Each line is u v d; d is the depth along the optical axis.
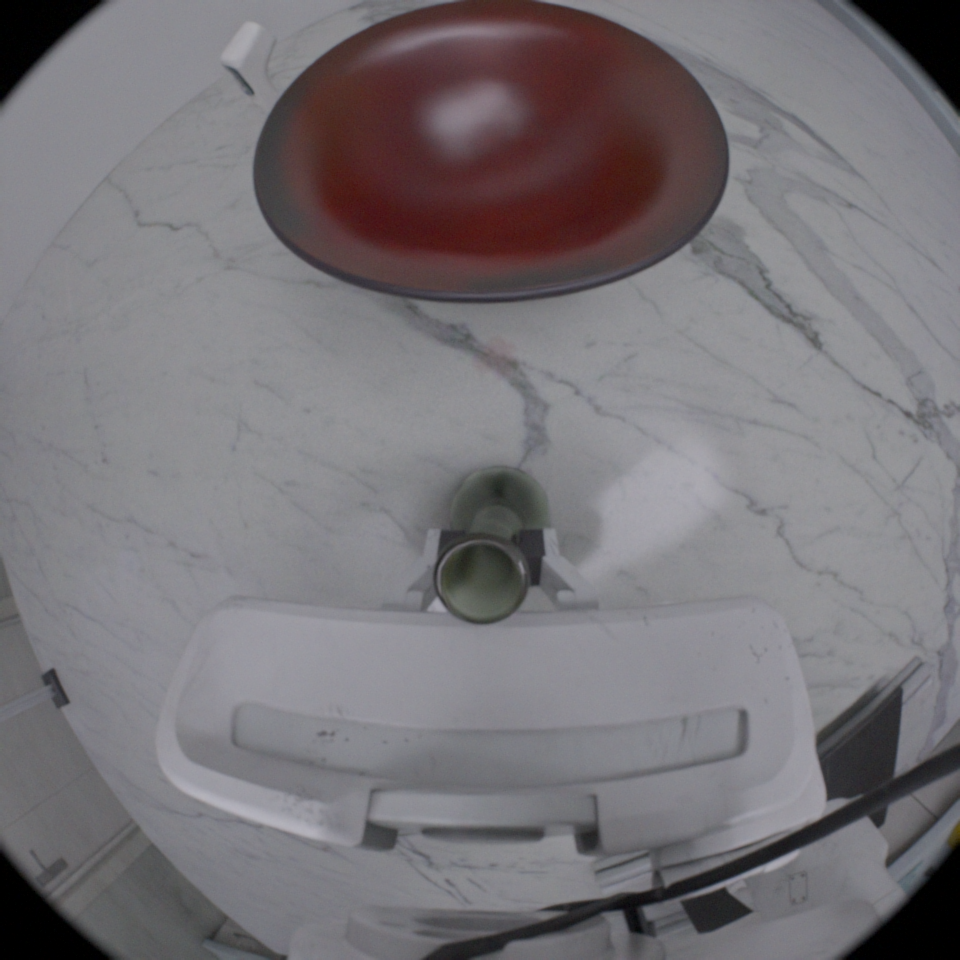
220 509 0.292
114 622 0.314
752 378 0.253
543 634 0.111
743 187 0.245
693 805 0.065
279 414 0.285
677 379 0.259
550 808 0.064
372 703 0.096
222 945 0.568
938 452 0.230
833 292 0.240
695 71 0.240
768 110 0.234
